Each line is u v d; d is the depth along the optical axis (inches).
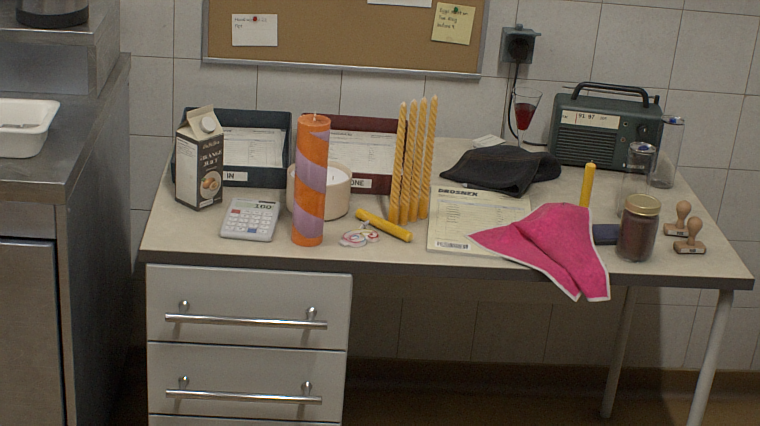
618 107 98.22
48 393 81.33
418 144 84.75
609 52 103.75
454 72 103.26
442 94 104.91
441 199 91.10
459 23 101.36
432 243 83.78
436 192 92.28
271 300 81.82
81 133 83.44
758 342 118.02
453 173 95.99
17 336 79.19
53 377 80.75
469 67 103.22
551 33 102.79
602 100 99.60
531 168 93.75
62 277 78.22
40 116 81.82
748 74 105.17
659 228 89.84
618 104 98.96
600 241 86.00
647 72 104.71
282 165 95.23
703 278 82.75
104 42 91.92
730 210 111.18
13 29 86.63
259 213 85.09
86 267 85.06
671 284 82.85
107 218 93.84
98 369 92.66
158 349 83.25
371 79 104.04
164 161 106.70
